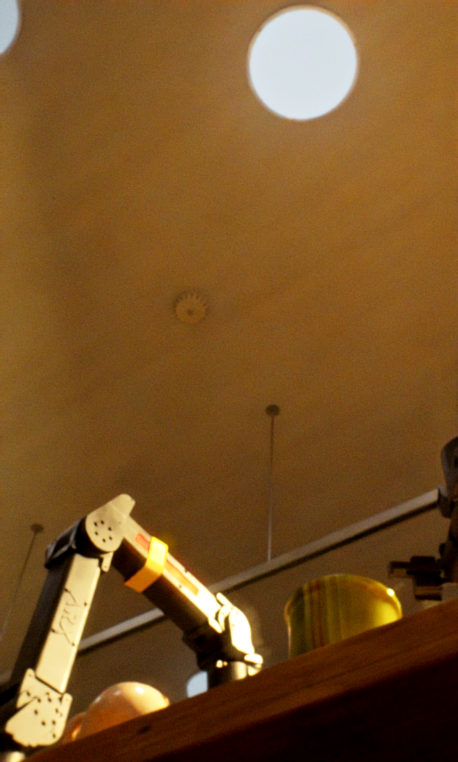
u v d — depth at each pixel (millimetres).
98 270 3313
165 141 3006
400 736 612
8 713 889
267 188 3084
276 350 3478
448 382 3521
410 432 3679
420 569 954
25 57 2867
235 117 2944
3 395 3686
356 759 631
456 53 2785
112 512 1149
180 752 639
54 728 901
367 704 593
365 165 3016
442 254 3195
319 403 3618
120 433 3771
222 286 3323
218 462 3835
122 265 3295
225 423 3707
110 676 4770
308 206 3115
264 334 3437
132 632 3154
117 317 3430
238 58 2831
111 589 4358
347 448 3749
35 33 2821
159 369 3563
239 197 3110
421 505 2696
